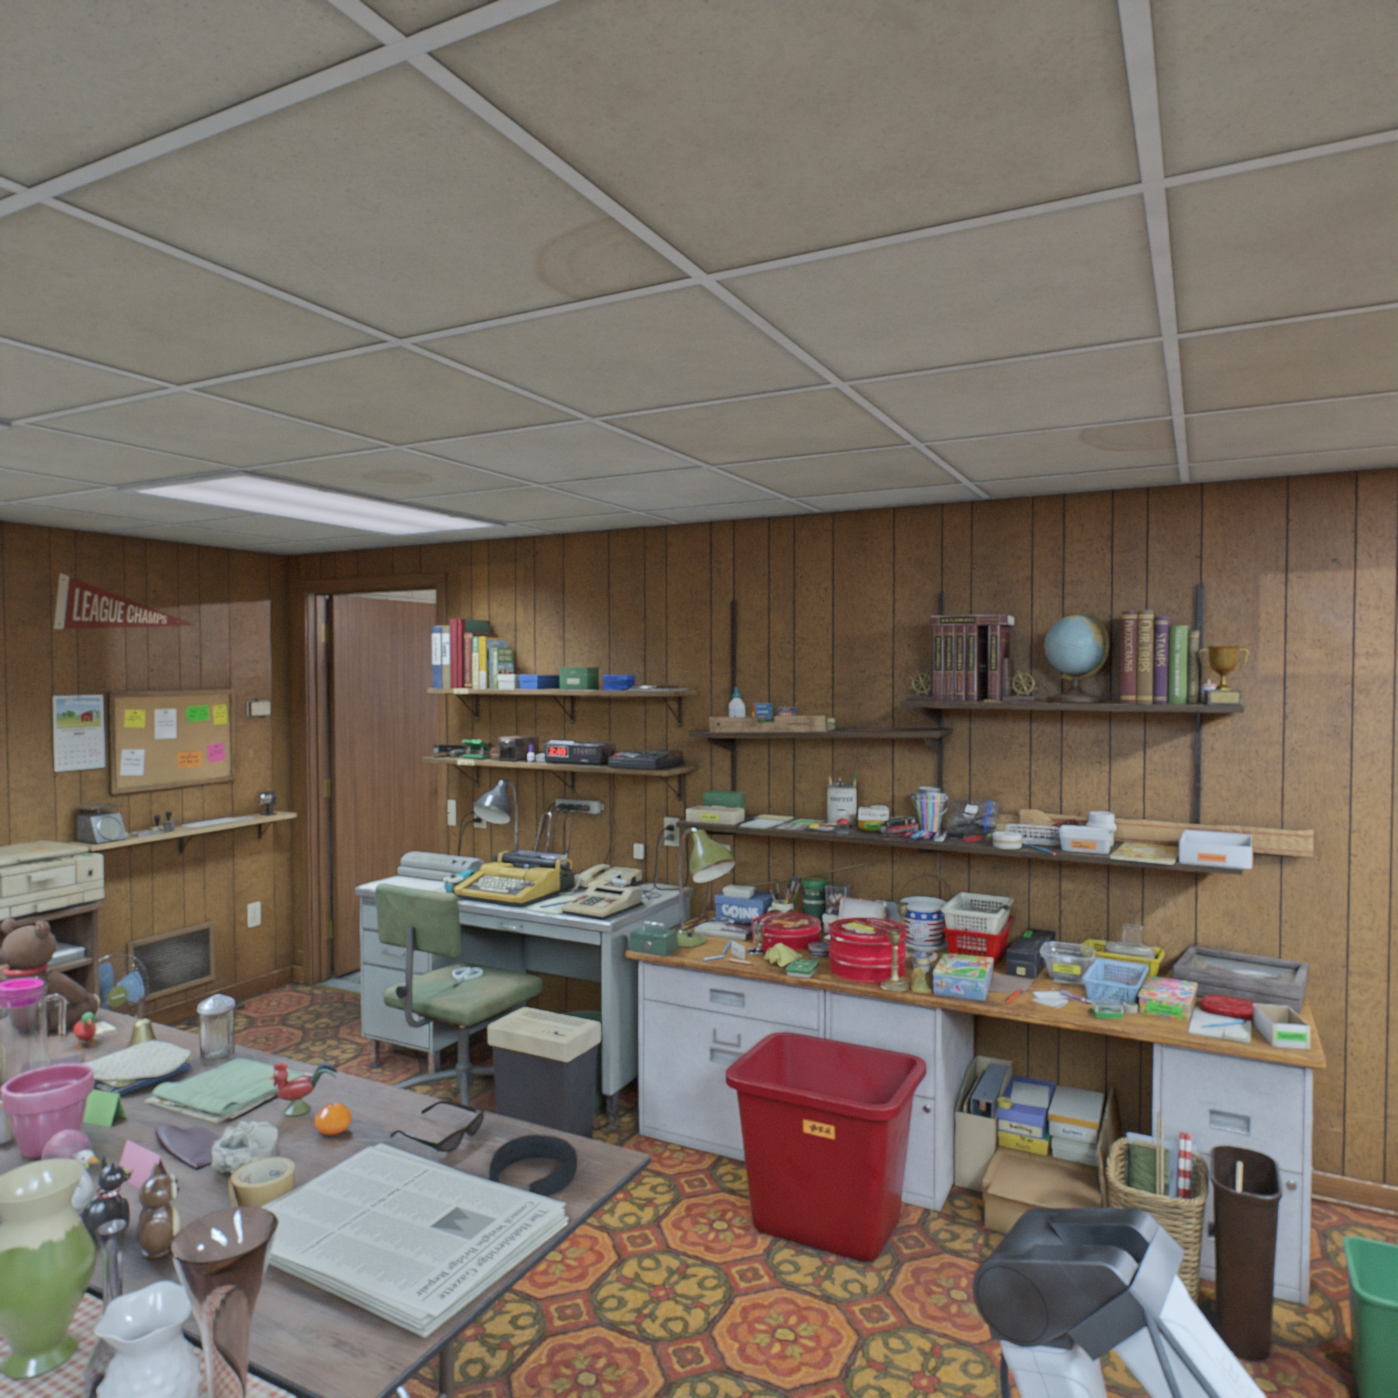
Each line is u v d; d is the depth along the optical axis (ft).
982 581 11.045
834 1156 8.662
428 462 9.019
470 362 6.071
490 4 2.785
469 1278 4.465
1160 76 3.140
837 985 9.766
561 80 3.157
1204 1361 2.201
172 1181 4.825
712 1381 7.234
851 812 11.510
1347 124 3.420
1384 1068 9.426
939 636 10.585
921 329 5.491
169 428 7.731
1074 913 10.694
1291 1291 8.132
